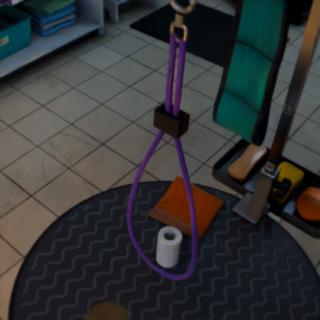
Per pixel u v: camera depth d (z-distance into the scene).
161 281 0.850
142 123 2.138
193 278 0.857
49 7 2.430
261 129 0.641
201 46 2.653
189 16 2.916
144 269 0.866
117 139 2.050
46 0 2.497
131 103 2.243
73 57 2.518
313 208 1.046
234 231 0.941
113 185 1.852
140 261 0.879
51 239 0.904
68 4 2.511
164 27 2.792
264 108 0.585
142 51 2.595
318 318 0.808
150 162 1.957
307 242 1.695
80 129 2.087
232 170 1.093
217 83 2.404
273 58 0.539
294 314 0.812
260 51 0.556
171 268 0.871
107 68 2.454
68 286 0.832
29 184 1.833
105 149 2.000
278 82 2.444
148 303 0.816
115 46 2.621
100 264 0.869
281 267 0.883
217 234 0.933
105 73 2.419
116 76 2.403
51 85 2.320
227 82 0.617
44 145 2.000
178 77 0.432
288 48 2.714
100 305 0.807
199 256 0.893
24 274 0.844
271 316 0.808
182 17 0.391
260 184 0.974
